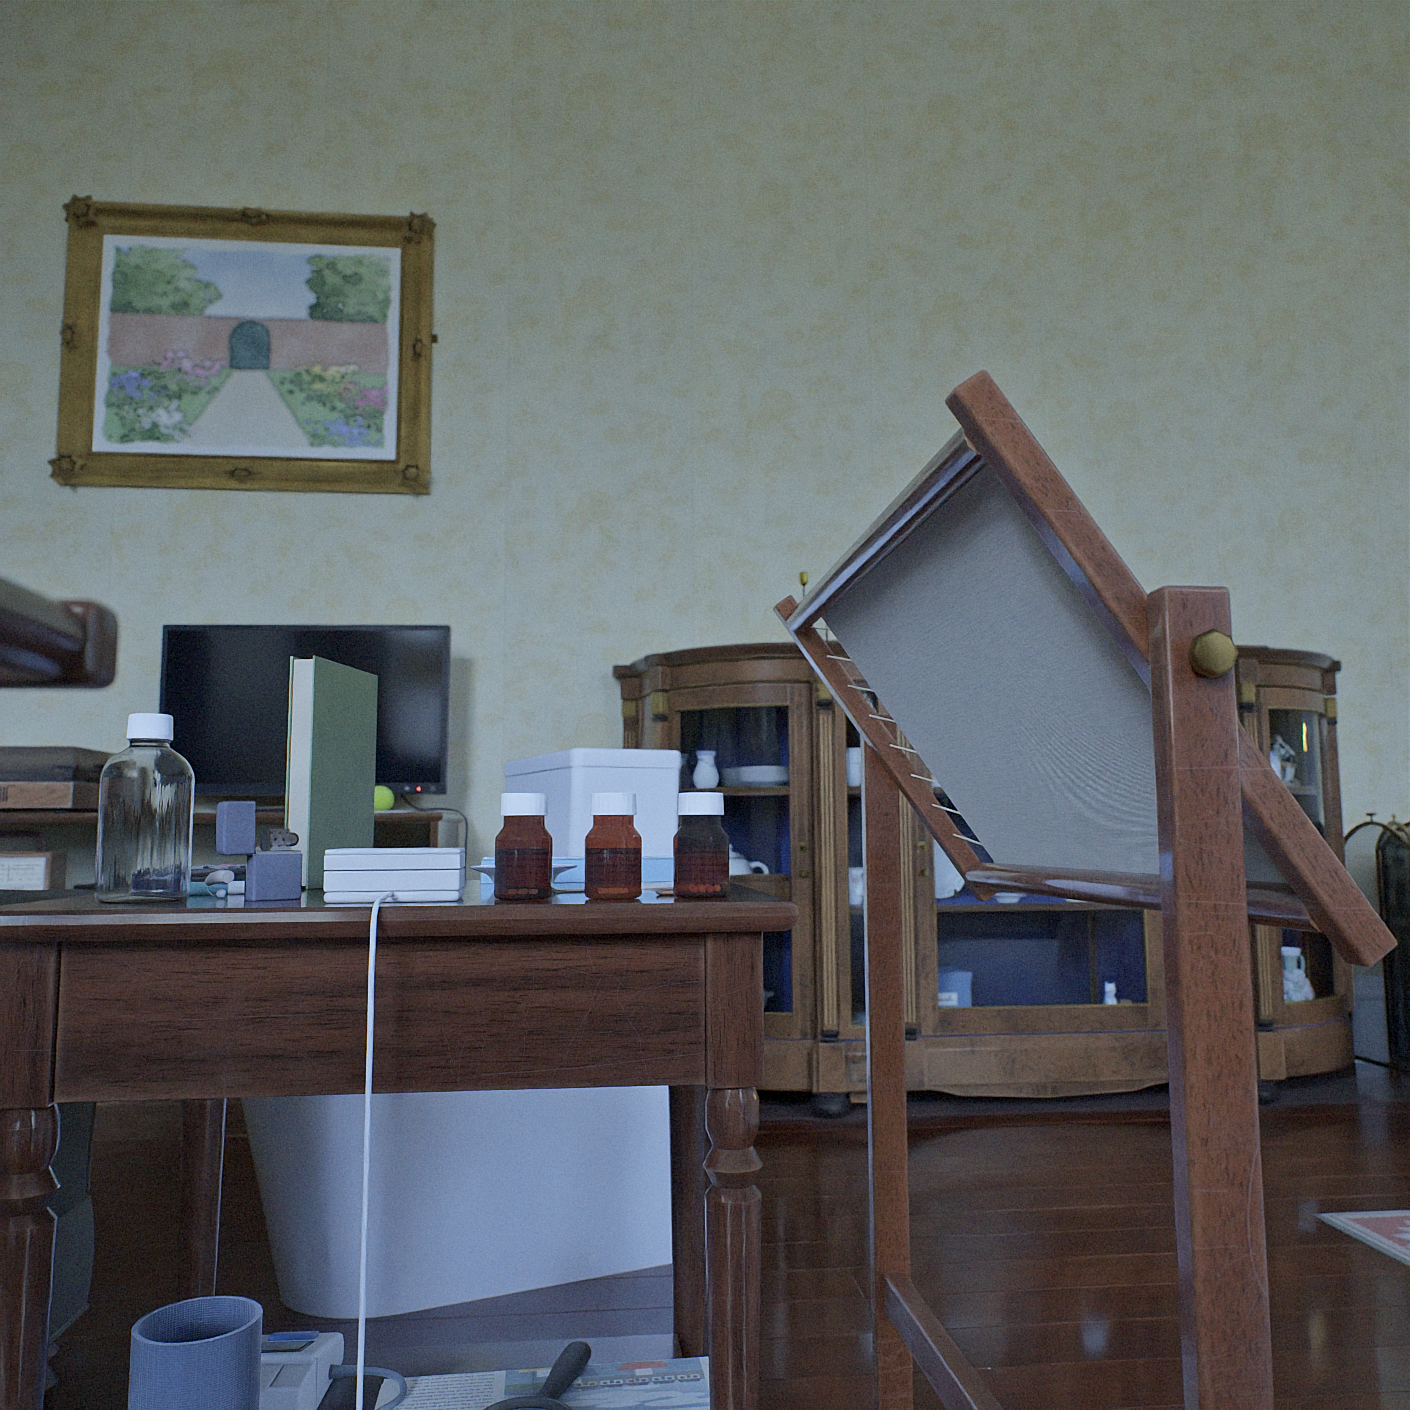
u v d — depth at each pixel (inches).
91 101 130.23
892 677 45.97
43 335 126.88
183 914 29.66
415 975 31.10
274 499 127.58
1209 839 24.41
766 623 131.88
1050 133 142.26
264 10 133.48
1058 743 35.66
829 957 108.00
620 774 71.43
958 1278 69.11
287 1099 63.33
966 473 28.26
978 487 30.13
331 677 41.96
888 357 136.89
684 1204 44.98
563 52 136.76
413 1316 64.09
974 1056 109.85
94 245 127.44
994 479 29.14
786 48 139.80
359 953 31.01
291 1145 63.56
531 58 136.26
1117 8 145.10
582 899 32.99
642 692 124.17
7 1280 29.08
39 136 129.19
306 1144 63.31
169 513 126.23
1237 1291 23.44
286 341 128.70
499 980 31.31
